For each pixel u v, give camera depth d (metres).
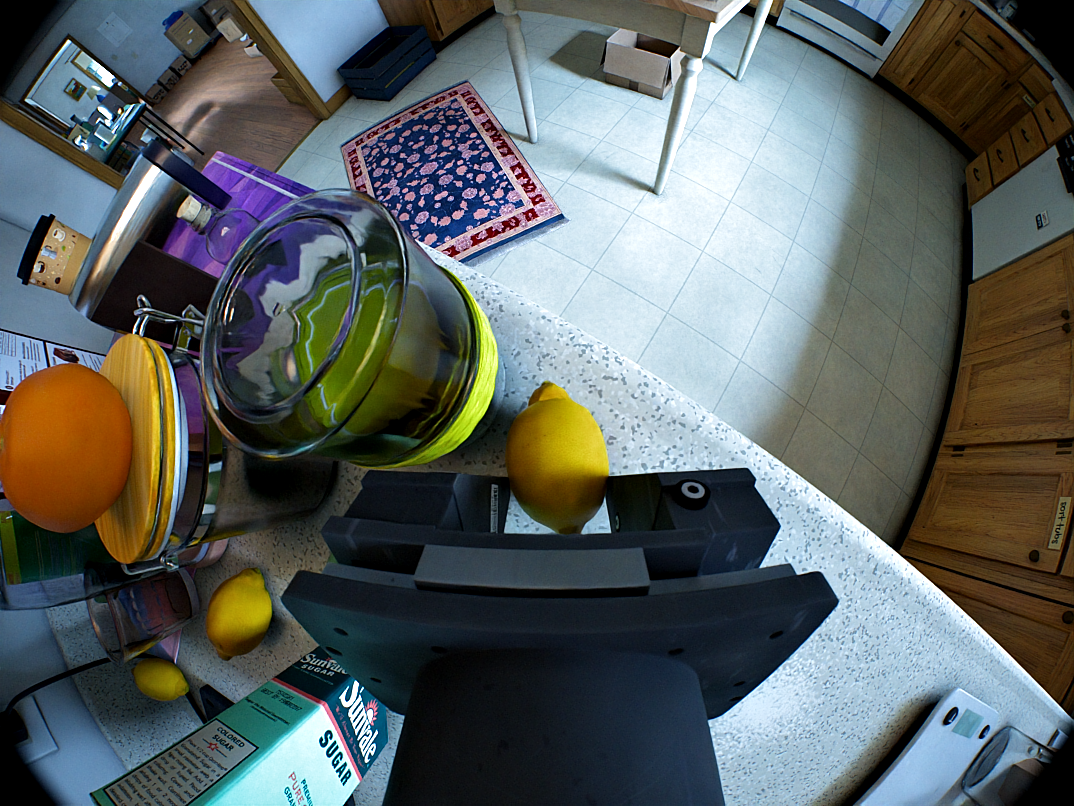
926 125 1.030
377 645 0.051
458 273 0.204
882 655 0.137
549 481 0.135
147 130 1.834
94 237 0.145
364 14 1.145
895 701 0.126
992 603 0.361
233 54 2.188
